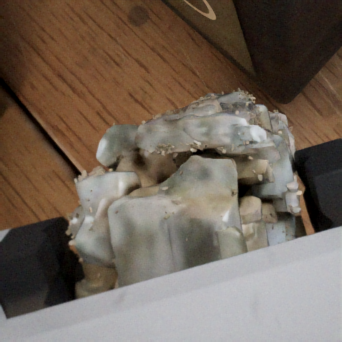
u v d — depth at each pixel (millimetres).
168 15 198
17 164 195
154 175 83
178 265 68
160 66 194
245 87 188
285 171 83
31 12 206
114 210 70
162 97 192
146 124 77
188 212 67
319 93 184
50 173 192
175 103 191
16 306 78
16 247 81
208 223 67
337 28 137
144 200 69
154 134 76
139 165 83
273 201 84
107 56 198
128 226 70
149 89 193
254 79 176
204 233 67
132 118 192
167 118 81
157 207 69
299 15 85
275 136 77
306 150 91
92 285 82
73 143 194
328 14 108
